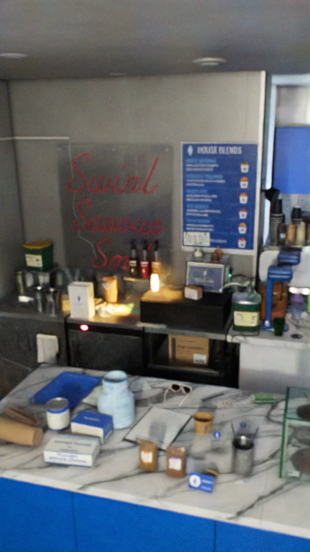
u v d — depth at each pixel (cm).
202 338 372.1
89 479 213.5
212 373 370.8
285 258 377.8
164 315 368.0
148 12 145.0
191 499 201.8
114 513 216.3
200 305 358.6
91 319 386.0
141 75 384.6
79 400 268.6
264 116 378.2
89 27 169.0
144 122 395.3
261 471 216.9
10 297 434.7
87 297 381.9
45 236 451.5
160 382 289.5
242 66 323.4
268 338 343.7
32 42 202.5
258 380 356.0
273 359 347.8
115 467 220.6
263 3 134.9
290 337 344.8
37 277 465.8
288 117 597.0
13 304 429.5
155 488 207.9
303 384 347.6
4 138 415.3
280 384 352.3
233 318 354.6
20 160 434.6
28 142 427.3
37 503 227.1
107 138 407.5
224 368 375.9
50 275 439.4
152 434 242.1
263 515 193.3
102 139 408.9
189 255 420.1
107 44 211.4
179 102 383.3
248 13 148.5
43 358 401.3
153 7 138.2
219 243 409.1
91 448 222.6
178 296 375.8
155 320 371.3
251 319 350.0
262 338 343.8
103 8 138.6
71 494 219.8
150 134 397.0
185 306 361.1
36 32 177.9
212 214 403.1
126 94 392.2
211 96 375.6
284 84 551.1
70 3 131.8
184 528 208.4
